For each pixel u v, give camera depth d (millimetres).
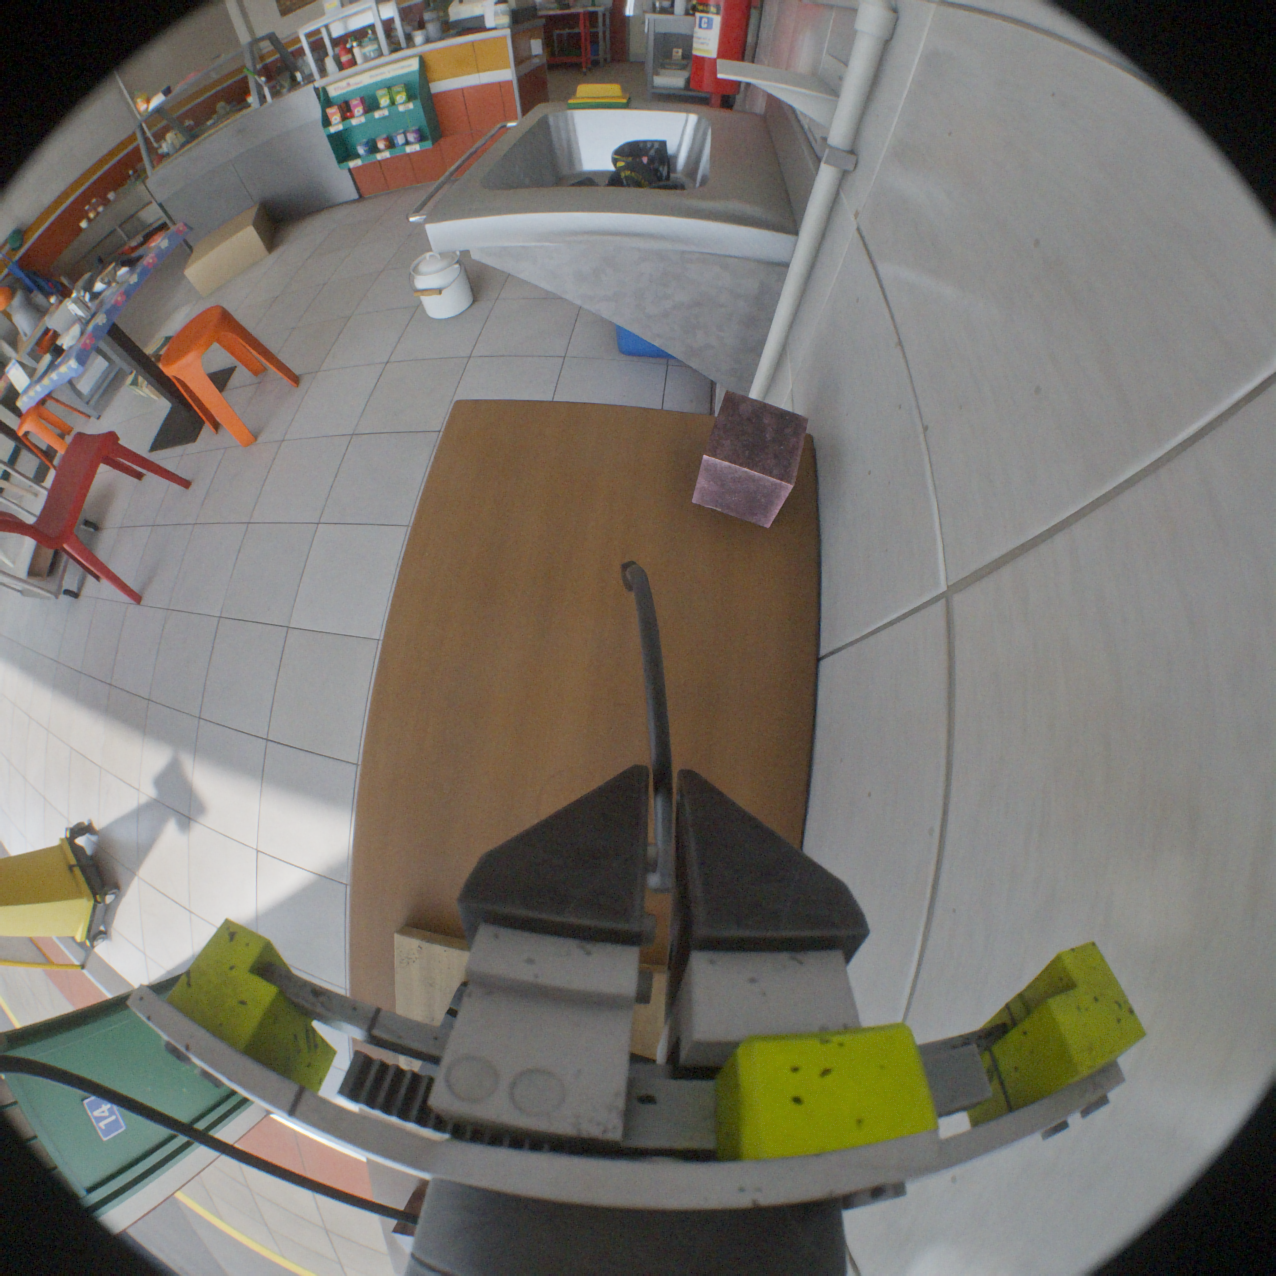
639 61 2569
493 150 398
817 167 272
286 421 1302
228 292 1563
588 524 331
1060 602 105
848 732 253
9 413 1206
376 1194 203
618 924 57
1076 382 87
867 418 252
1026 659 120
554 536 329
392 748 298
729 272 428
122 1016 442
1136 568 75
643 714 303
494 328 1364
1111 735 80
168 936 921
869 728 228
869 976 169
